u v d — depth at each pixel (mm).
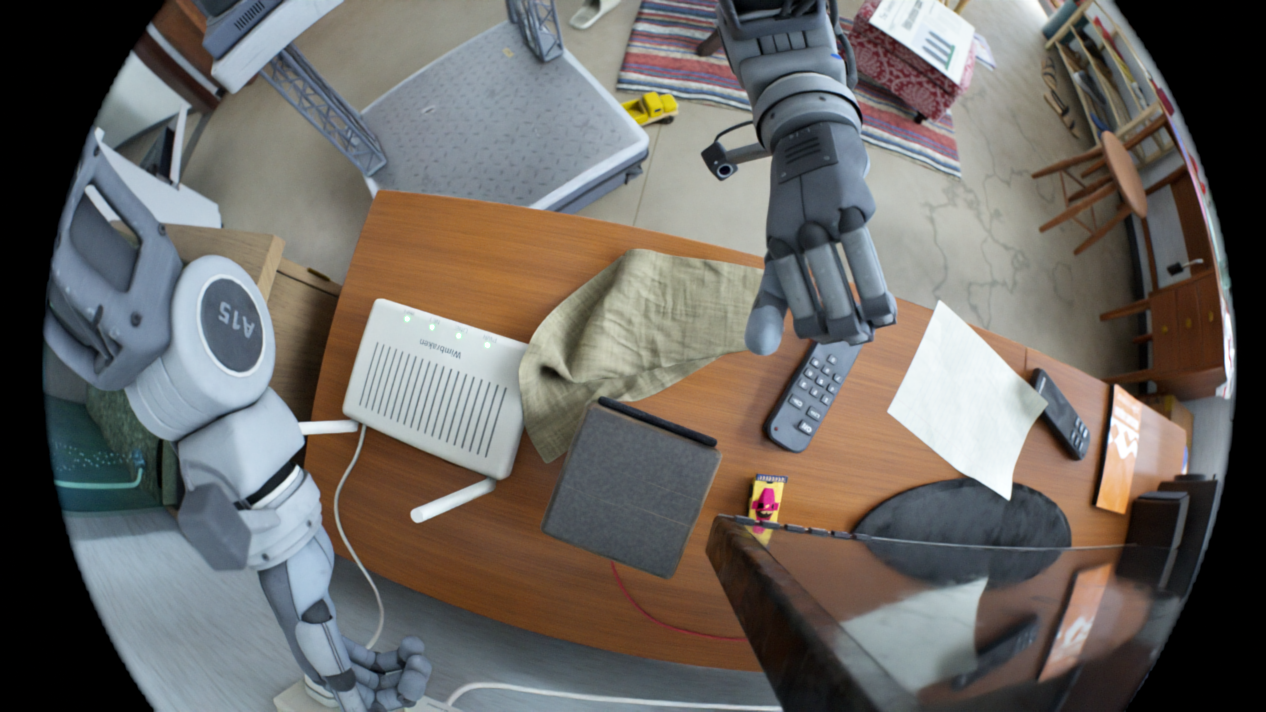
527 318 441
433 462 425
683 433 288
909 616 150
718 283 440
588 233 450
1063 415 406
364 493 421
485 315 441
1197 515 221
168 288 104
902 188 1113
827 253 185
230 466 133
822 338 213
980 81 1180
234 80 245
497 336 407
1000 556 288
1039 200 1120
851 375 433
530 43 955
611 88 1148
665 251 448
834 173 187
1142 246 1011
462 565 413
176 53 723
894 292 1078
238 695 179
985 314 1071
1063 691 60
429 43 1187
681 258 445
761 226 1097
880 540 331
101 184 53
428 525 418
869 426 427
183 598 238
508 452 394
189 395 117
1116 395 413
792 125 217
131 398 105
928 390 430
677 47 1162
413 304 443
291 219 1116
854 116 210
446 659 402
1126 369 1048
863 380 432
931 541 395
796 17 200
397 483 422
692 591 410
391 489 422
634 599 409
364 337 405
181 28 581
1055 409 407
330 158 1139
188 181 1161
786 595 171
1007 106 1169
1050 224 1044
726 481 422
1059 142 1160
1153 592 106
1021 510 396
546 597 410
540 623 406
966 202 1112
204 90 1062
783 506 419
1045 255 1096
